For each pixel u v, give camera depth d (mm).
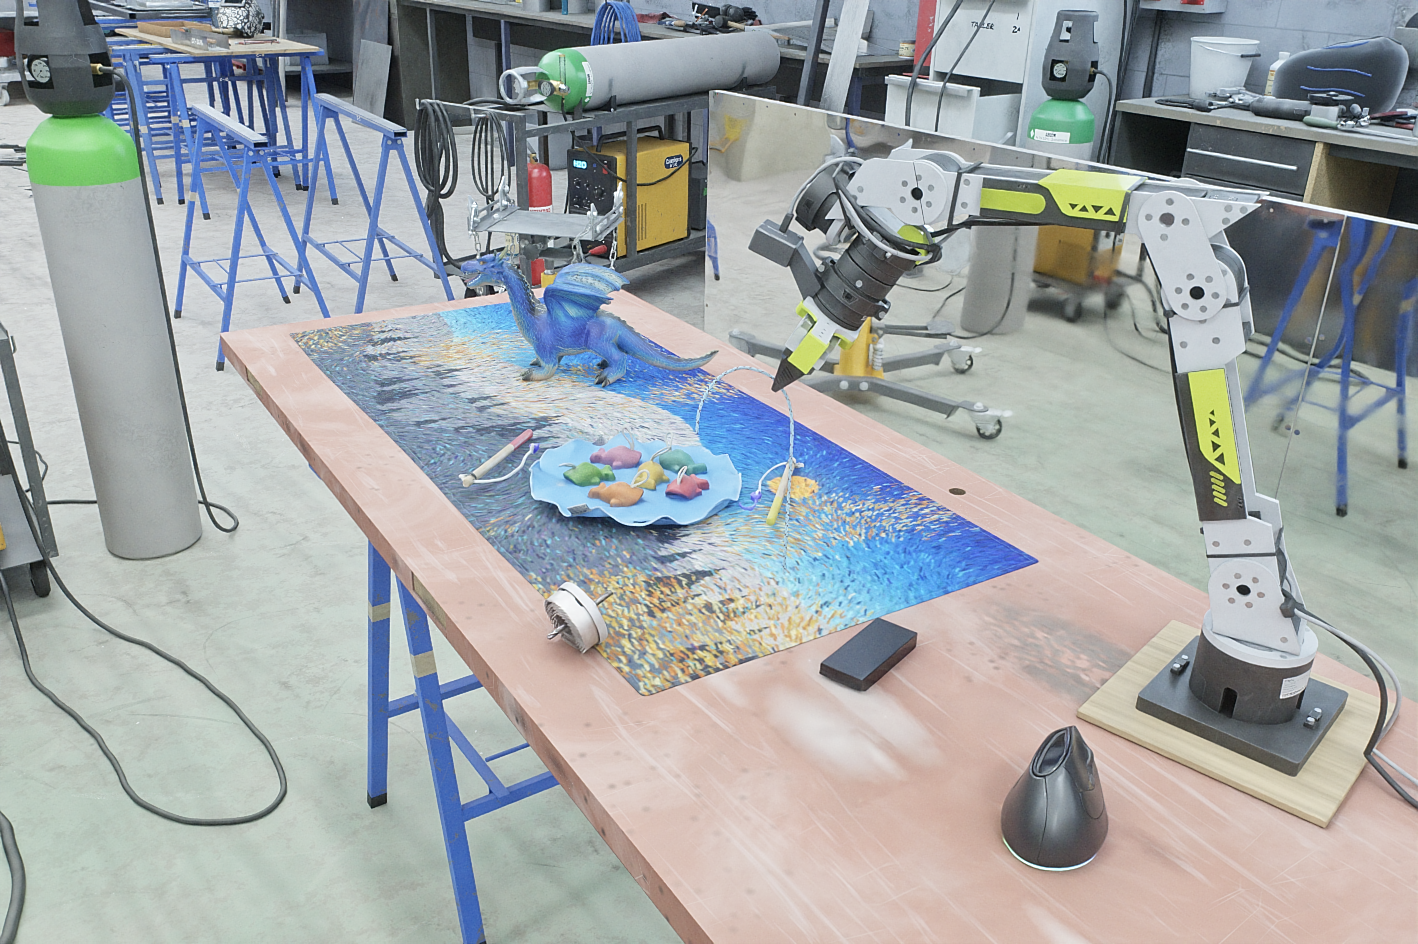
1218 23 4472
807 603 1261
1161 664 1160
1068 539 1412
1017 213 1006
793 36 5571
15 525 2868
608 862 2094
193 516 3067
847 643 1163
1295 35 4263
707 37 5144
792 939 845
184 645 2672
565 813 2206
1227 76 4226
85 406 2844
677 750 1034
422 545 1356
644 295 5245
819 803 977
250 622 2765
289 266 4596
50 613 2777
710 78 5108
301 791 2241
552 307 1813
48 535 2717
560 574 1303
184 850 2093
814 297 1134
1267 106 3909
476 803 1852
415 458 1568
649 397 1790
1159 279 1028
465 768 2314
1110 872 914
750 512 1451
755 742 1047
